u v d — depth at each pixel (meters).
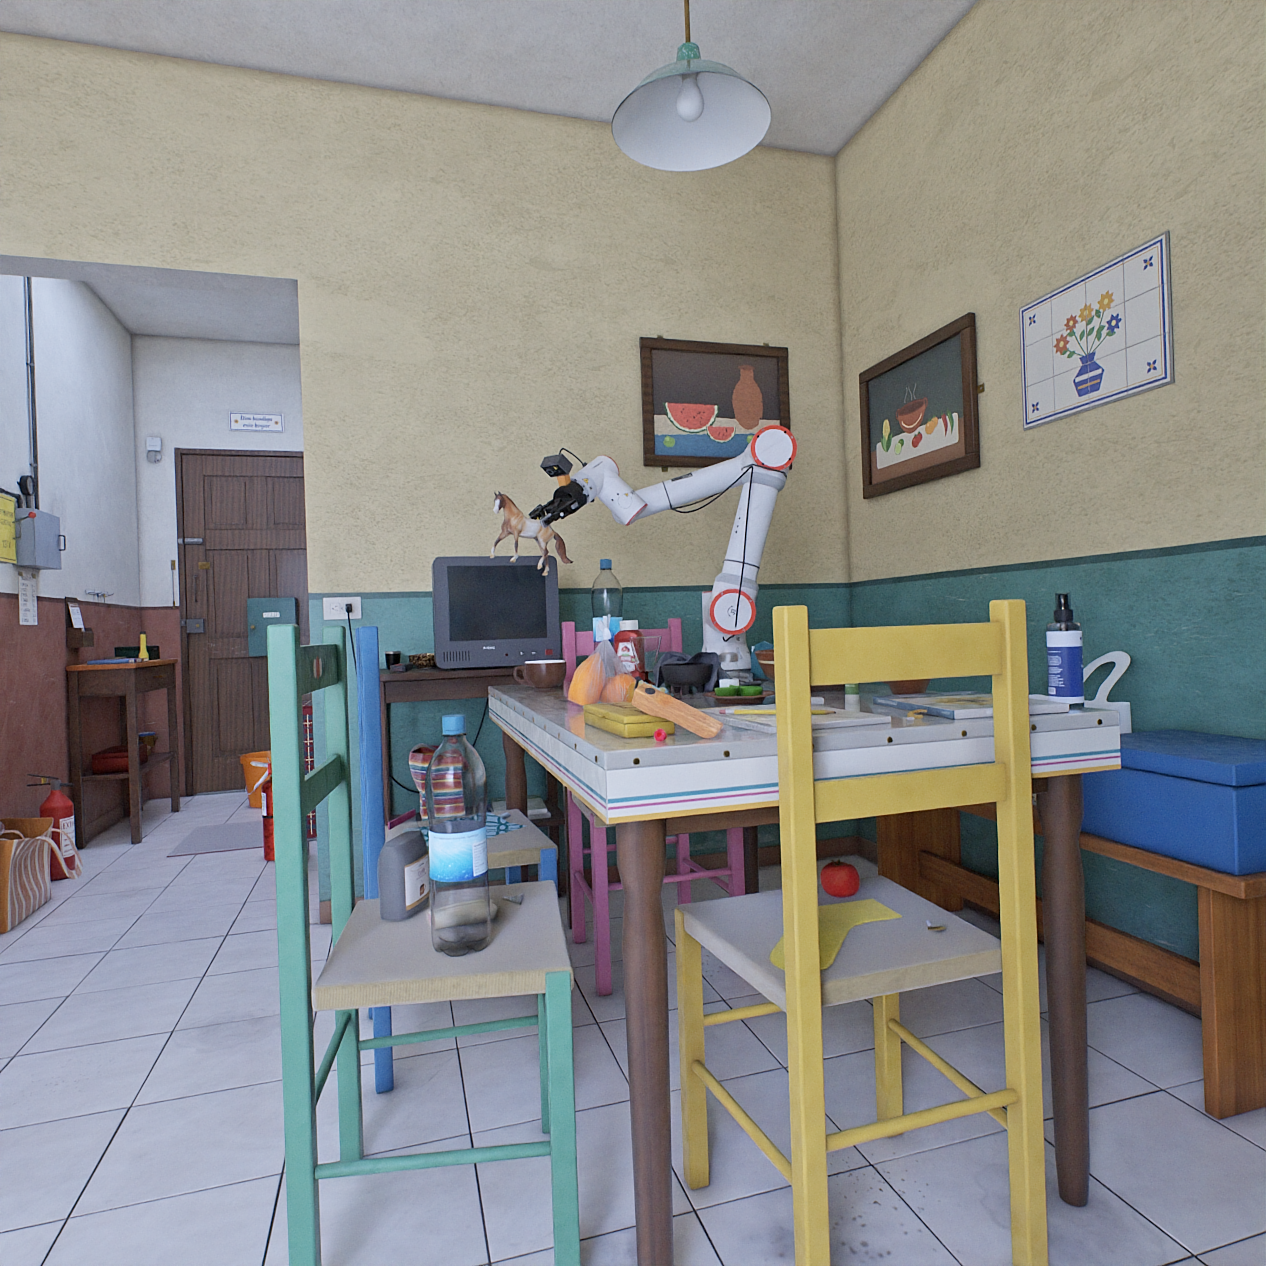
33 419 3.311
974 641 1.072
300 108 2.571
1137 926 1.944
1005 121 2.267
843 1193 1.280
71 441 3.741
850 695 1.434
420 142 2.676
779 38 2.478
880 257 2.858
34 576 3.303
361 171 2.622
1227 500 1.701
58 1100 1.618
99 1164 1.416
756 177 3.027
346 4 2.285
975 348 2.403
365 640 1.602
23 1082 1.690
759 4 2.338
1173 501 1.818
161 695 4.701
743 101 1.735
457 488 2.699
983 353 2.381
